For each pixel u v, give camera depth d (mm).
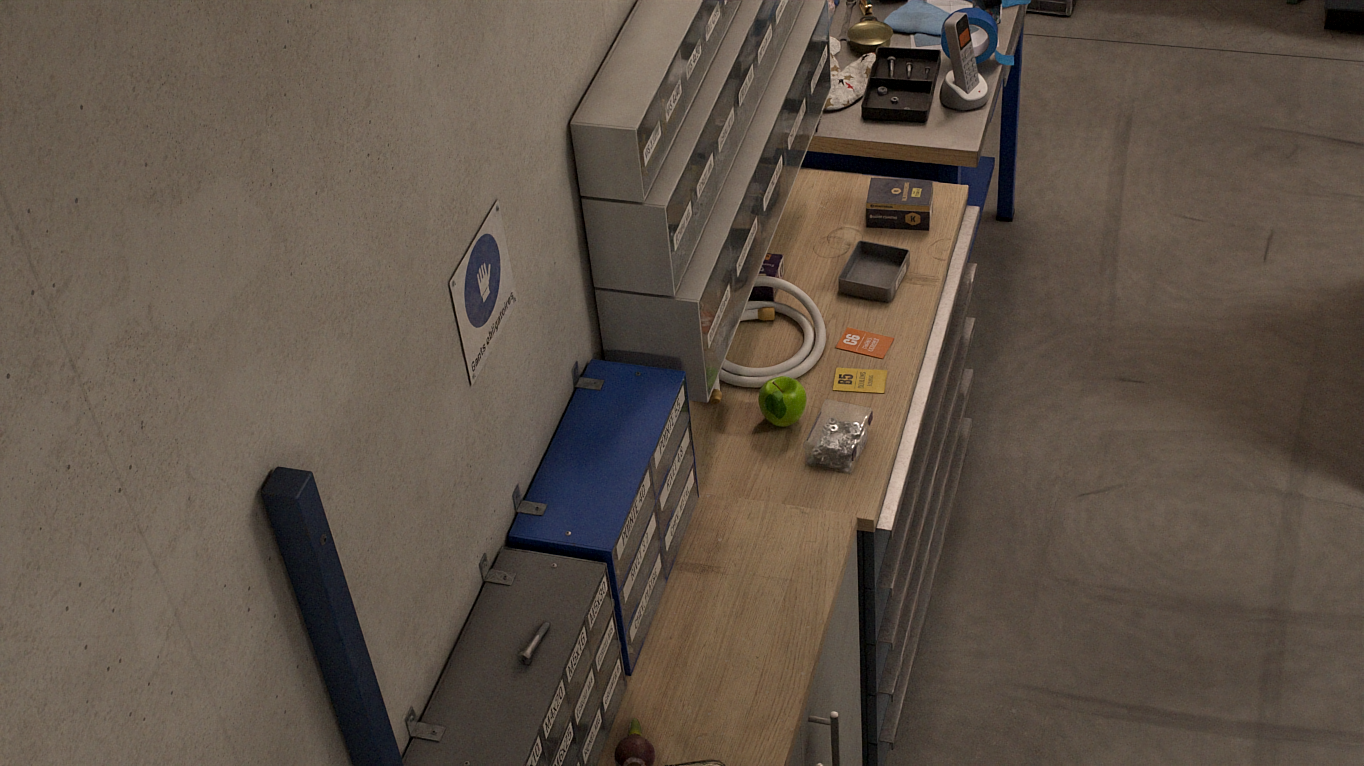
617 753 2522
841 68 3763
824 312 3299
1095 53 5349
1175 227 4737
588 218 2658
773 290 3312
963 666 3748
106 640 1585
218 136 1655
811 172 3610
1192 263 4627
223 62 1647
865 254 3403
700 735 2588
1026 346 4444
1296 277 4560
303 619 1953
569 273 2648
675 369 2822
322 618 1928
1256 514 3995
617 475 2595
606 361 2775
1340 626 3756
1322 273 4564
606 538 2508
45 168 1414
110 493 1561
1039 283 4612
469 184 2240
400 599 2202
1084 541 3973
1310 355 4351
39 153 1404
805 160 3693
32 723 1494
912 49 3745
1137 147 5000
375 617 2137
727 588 2784
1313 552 3905
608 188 2610
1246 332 4425
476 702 2318
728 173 2943
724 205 2882
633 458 2618
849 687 3042
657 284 2711
